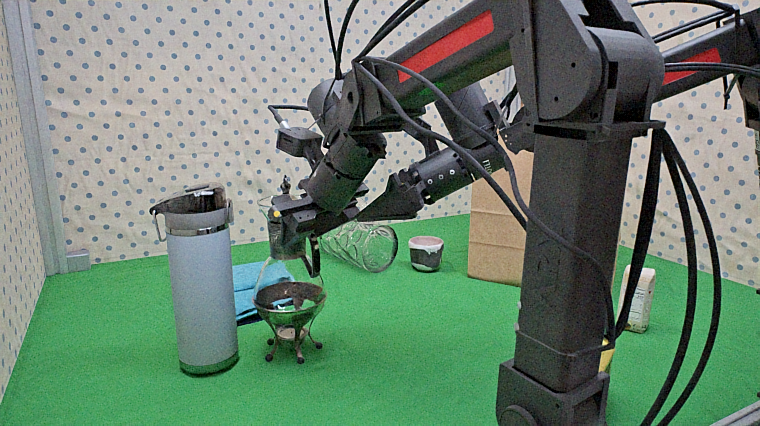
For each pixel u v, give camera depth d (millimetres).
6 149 810
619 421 594
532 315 374
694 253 342
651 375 689
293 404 622
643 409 617
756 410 588
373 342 773
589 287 351
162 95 1092
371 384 665
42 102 964
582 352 360
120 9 1023
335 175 588
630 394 647
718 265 335
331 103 588
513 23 354
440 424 587
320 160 620
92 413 603
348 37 1258
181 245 632
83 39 1005
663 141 336
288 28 1185
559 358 360
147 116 1087
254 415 601
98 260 1103
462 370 699
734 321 849
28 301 840
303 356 732
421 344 768
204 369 672
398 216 624
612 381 675
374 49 1297
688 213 340
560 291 351
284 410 611
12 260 764
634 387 662
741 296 951
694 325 834
